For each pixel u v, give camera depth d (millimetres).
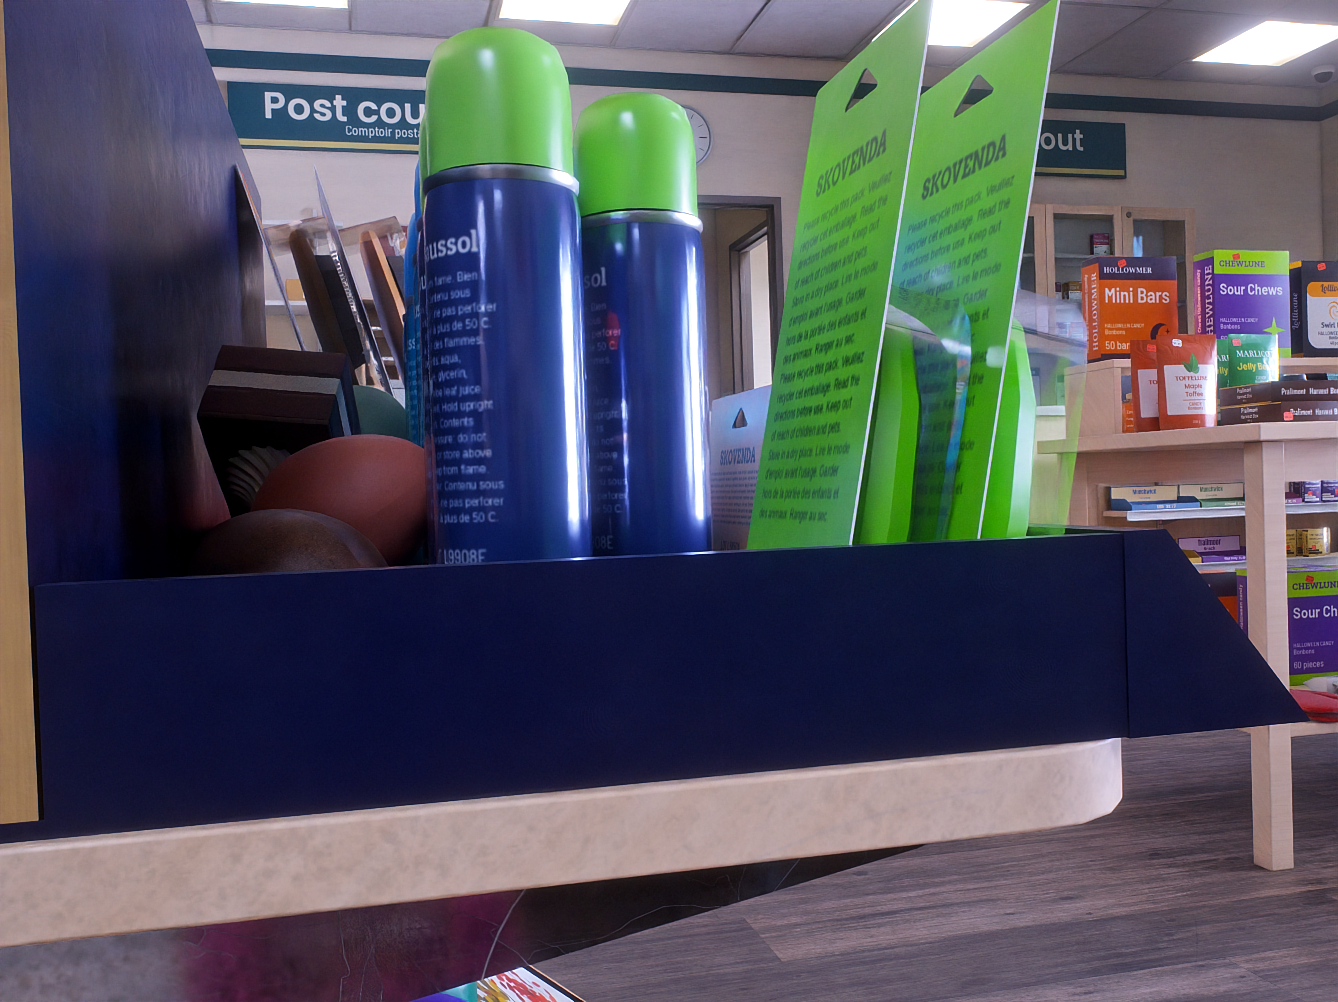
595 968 1705
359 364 748
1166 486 4204
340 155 5558
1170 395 2265
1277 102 6789
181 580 245
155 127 407
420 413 473
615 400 424
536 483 359
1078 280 6477
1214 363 2293
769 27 5682
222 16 5341
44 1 267
